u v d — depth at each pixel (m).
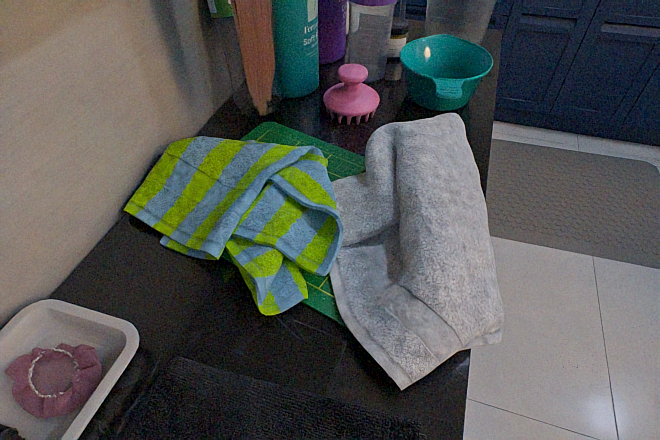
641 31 1.563
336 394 0.346
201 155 0.486
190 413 0.313
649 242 1.494
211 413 0.315
